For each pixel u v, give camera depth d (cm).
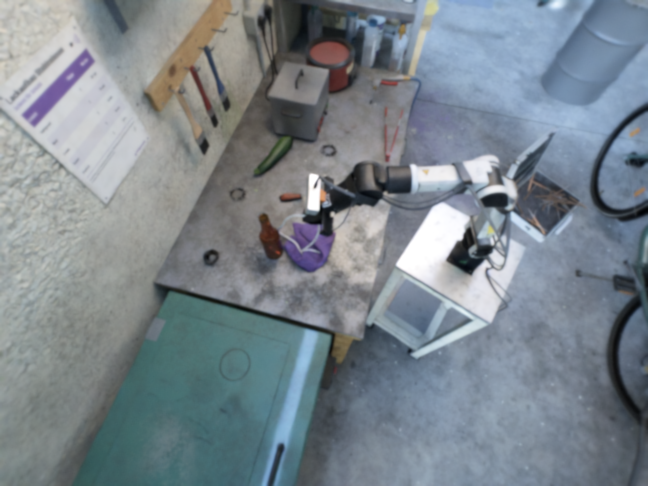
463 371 171.6
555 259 201.7
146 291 99.2
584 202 221.3
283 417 83.0
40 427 73.1
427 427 159.8
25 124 54.8
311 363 88.9
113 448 79.2
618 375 166.3
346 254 105.4
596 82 244.5
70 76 60.3
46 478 78.1
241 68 124.4
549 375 171.3
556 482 150.4
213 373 87.2
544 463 153.7
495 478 150.8
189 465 77.9
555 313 186.3
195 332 92.0
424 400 165.1
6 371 62.2
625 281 172.1
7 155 53.7
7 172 54.3
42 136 57.9
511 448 156.2
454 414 162.5
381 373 170.7
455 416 162.1
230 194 115.1
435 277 100.2
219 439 80.4
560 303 189.0
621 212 188.9
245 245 106.4
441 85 273.2
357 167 66.8
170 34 83.6
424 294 157.4
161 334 91.9
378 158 123.7
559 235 209.4
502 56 291.7
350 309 97.2
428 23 168.9
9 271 58.5
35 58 53.9
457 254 99.2
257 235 108.1
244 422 82.1
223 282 100.6
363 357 174.2
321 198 72.8
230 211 112.2
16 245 58.5
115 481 76.3
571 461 154.1
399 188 65.4
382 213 112.6
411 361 173.5
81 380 81.7
